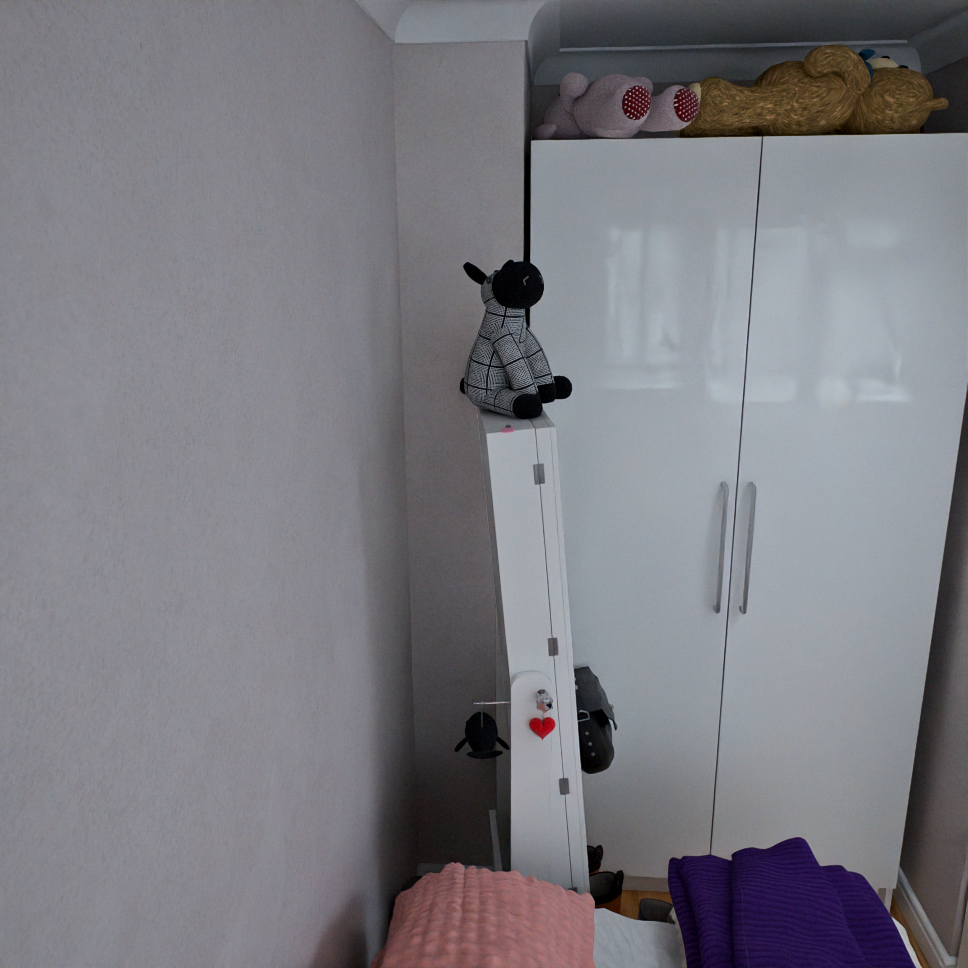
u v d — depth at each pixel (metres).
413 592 2.284
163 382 0.819
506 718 2.140
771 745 2.297
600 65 2.429
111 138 0.717
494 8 1.866
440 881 1.528
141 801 0.786
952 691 2.170
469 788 2.430
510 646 1.689
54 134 0.635
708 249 1.976
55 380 0.641
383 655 1.931
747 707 2.273
